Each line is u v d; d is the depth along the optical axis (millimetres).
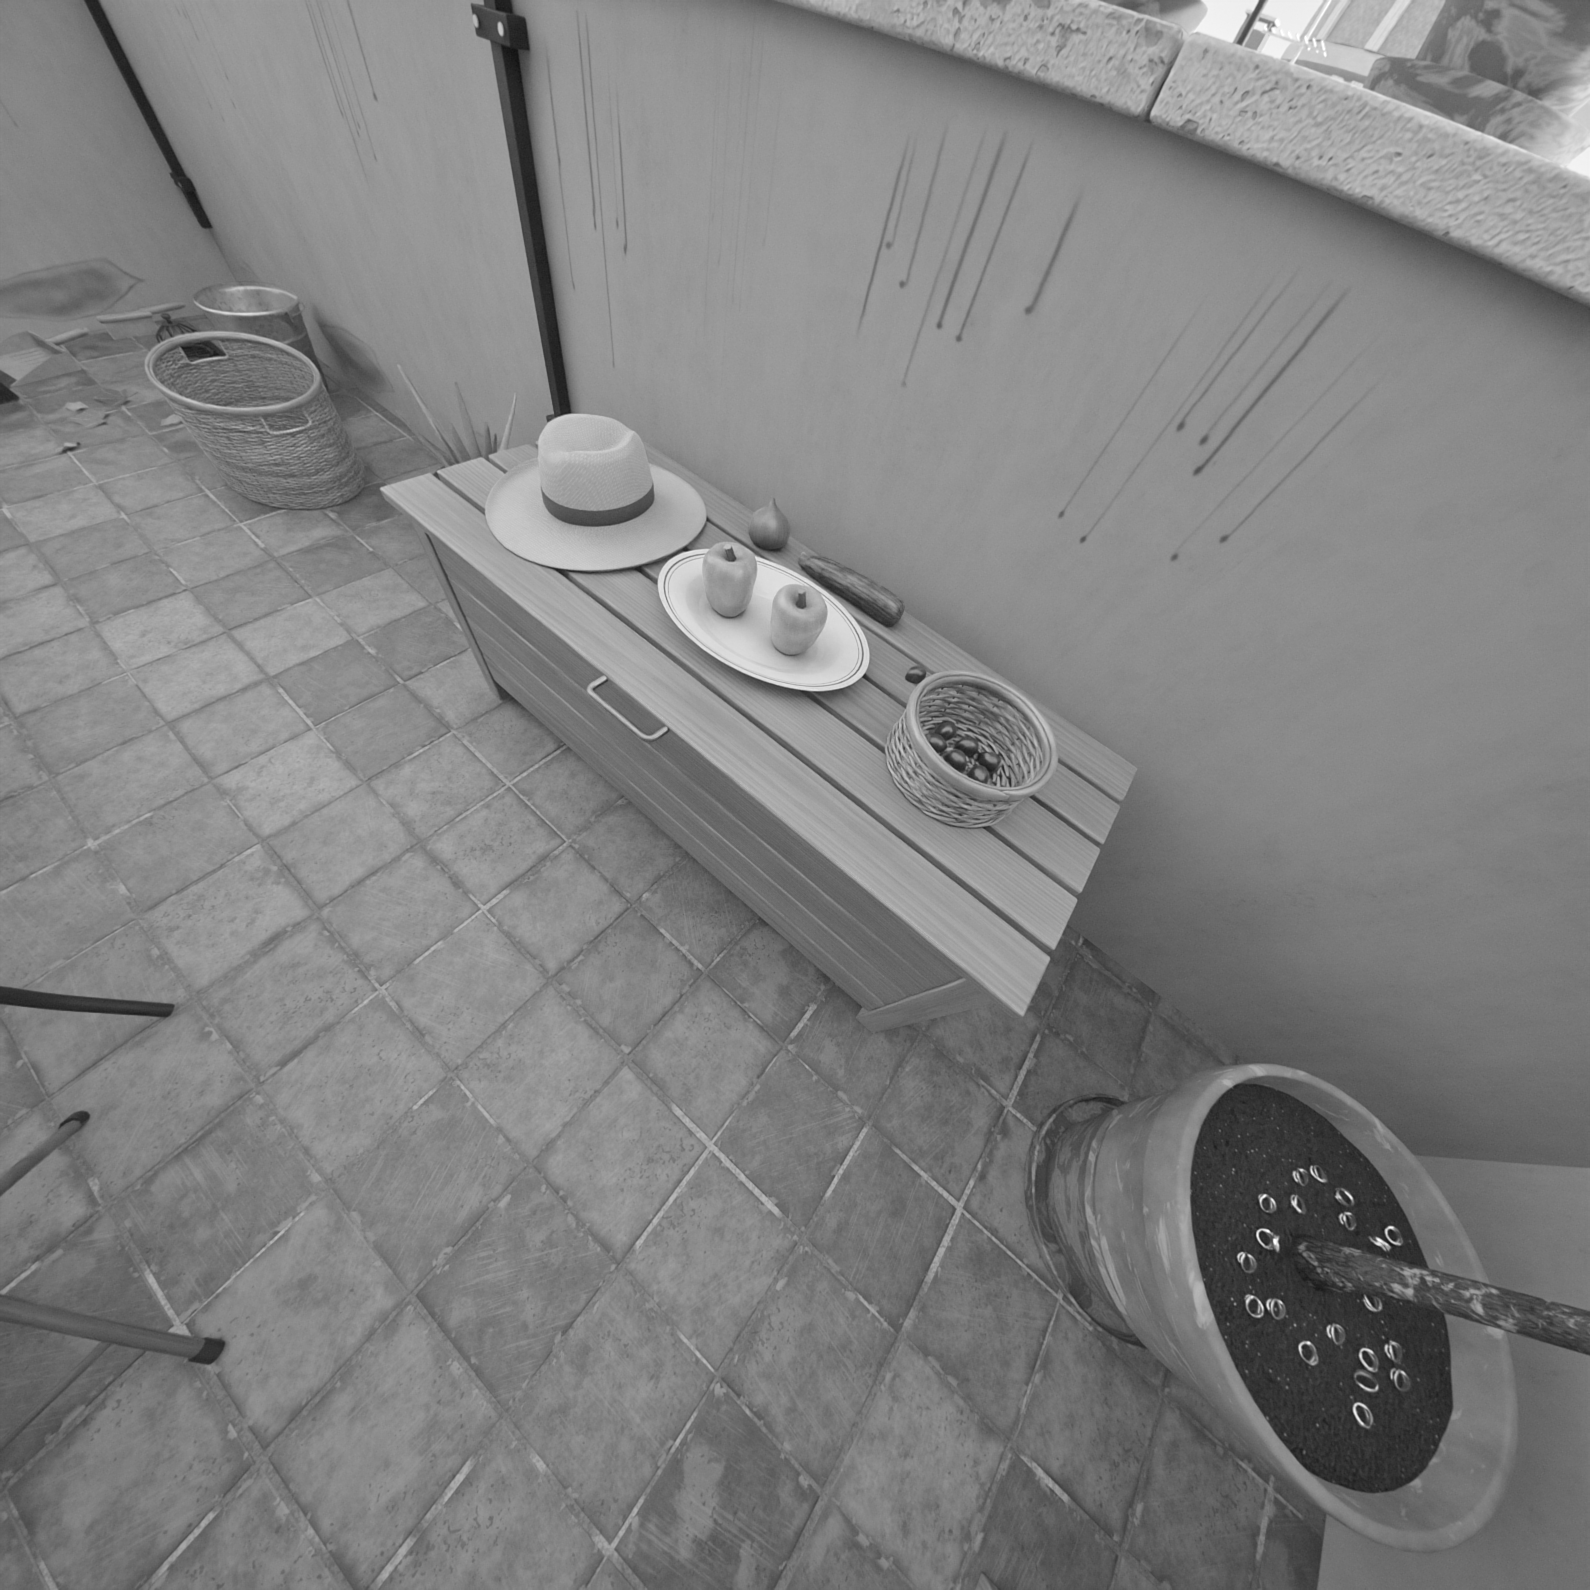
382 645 1189
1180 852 848
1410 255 378
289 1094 741
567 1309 680
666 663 676
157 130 1465
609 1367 658
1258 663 617
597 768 1021
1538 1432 594
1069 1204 769
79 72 1331
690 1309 703
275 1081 745
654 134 666
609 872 1009
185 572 1194
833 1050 916
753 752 626
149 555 1201
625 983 909
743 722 648
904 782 626
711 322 789
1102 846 945
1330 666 573
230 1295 624
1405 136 336
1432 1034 754
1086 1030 1021
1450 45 346
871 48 491
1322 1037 888
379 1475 572
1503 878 583
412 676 1160
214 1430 564
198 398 1350
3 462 1273
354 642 1179
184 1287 619
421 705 1125
